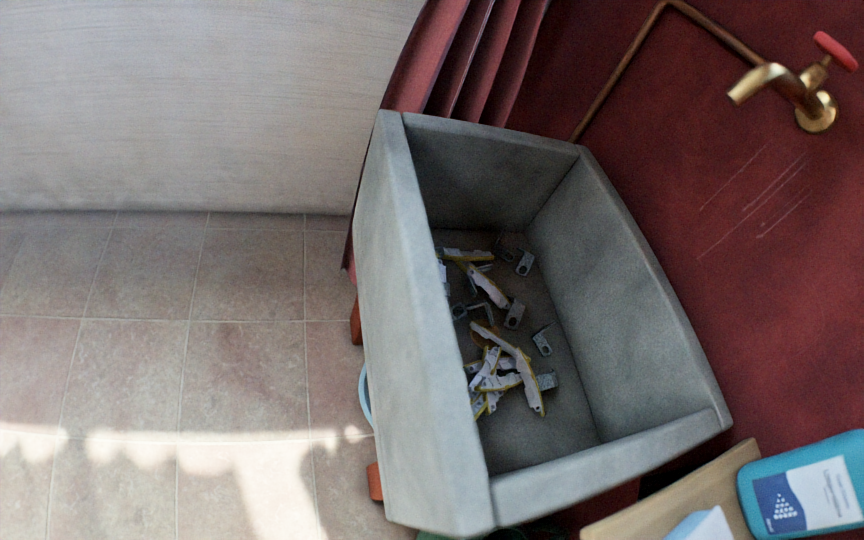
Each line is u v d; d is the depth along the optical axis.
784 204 0.302
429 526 0.269
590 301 0.561
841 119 0.230
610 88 0.541
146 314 0.808
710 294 0.398
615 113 0.550
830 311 0.251
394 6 0.660
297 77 0.756
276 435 0.750
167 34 0.596
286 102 0.803
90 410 0.637
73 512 0.508
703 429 0.319
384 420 0.420
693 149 0.417
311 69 0.747
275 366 0.841
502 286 0.649
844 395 0.227
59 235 0.834
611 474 0.268
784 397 0.291
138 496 0.580
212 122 0.799
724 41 0.337
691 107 0.412
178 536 0.564
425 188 0.589
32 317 0.690
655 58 0.459
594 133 0.602
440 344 0.302
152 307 0.823
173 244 0.941
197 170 0.906
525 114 0.807
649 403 0.435
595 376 0.540
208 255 0.955
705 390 0.357
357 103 0.845
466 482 0.241
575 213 0.597
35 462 0.526
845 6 0.196
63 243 0.827
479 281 0.603
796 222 0.290
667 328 0.418
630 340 0.478
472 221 0.683
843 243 0.240
